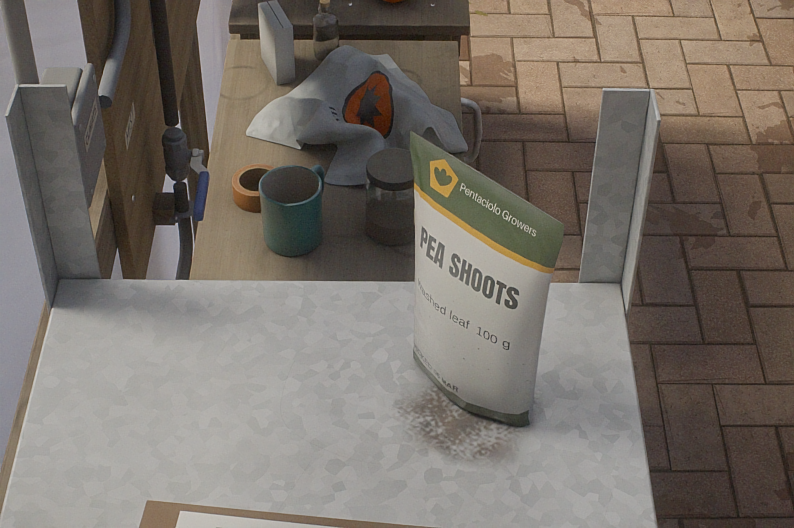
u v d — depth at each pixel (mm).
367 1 2336
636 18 3759
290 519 923
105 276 1436
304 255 1883
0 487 1171
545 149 3343
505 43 3666
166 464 960
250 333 1051
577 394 1009
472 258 915
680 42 3686
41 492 940
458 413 996
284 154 2039
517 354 937
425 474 955
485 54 3628
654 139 960
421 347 1005
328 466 960
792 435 2705
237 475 953
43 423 985
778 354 2862
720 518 2564
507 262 897
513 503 938
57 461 960
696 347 2874
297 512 931
